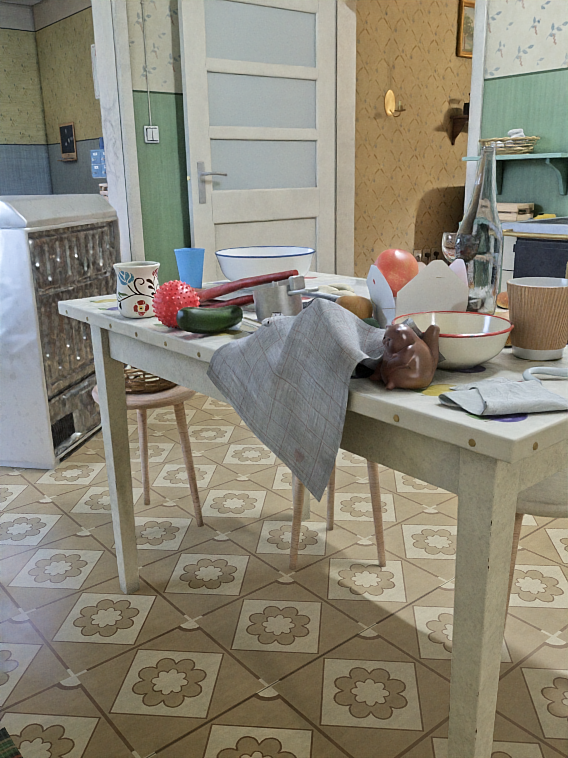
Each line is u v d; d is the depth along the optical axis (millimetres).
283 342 1042
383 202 4787
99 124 6447
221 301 1346
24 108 7216
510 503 853
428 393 884
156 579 1868
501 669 1503
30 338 2418
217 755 1295
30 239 2369
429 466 917
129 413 3201
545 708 1391
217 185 3790
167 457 2686
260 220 3992
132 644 1609
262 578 1862
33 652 1589
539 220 2770
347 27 4109
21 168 7321
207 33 3565
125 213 3628
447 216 5251
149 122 3584
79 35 6409
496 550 856
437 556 1951
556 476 1375
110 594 1805
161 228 3753
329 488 2046
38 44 7123
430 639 1604
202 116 3630
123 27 3379
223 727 1360
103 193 4054
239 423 3040
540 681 1465
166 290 1260
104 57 3479
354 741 1320
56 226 2505
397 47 4569
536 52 3129
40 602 1777
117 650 1589
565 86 3059
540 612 1694
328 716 1382
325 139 4138
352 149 4333
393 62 4574
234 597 1781
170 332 1267
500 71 3281
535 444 752
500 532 852
